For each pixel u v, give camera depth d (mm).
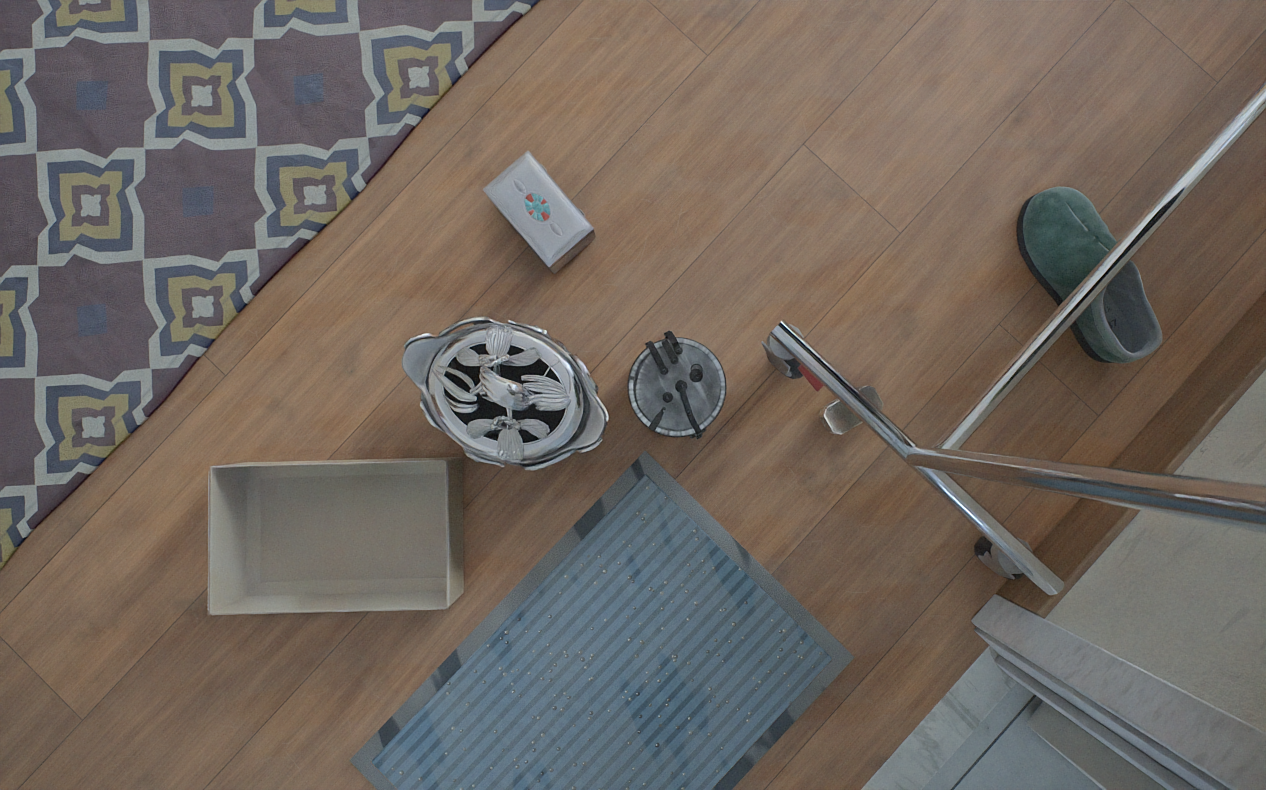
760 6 734
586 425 619
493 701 694
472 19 728
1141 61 730
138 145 726
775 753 698
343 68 727
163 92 729
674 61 732
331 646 705
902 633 703
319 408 716
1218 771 401
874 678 701
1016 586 682
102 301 718
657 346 627
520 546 709
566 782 690
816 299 719
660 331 718
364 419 716
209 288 715
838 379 607
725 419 714
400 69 725
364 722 701
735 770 692
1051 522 707
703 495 710
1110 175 724
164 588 708
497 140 729
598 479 711
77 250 721
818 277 720
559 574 700
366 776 696
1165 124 726
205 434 716
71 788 699
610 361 717
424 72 725
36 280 720
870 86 730
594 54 733
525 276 722
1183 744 429
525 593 701
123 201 723
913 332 717
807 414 714
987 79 729
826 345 717
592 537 702
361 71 726
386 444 714
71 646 706
